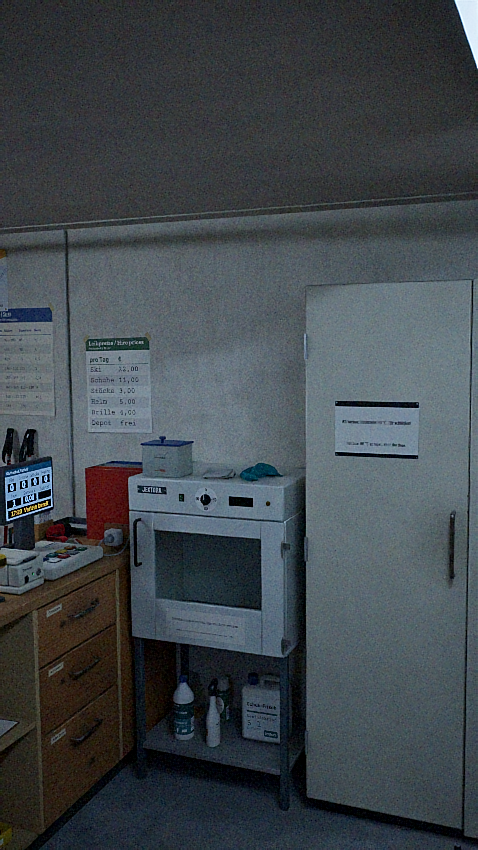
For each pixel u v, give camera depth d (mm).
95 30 1398
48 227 3710
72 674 2935
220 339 3536
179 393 3635
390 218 3214
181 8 1310
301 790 3269
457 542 2788
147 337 3669
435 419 2779
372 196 3002
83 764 3050
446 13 1339
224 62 1562
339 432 2910
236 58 1541
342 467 2919
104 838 2962
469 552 2776
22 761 2809
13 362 3957
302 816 3089
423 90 1747
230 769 3435
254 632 3078
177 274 3585
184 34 1419
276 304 3425
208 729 3299
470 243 3108
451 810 2882
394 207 3204
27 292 3892
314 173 2587
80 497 3884
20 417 3974
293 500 3090
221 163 2432
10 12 1319
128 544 3399
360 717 2979
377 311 2820
